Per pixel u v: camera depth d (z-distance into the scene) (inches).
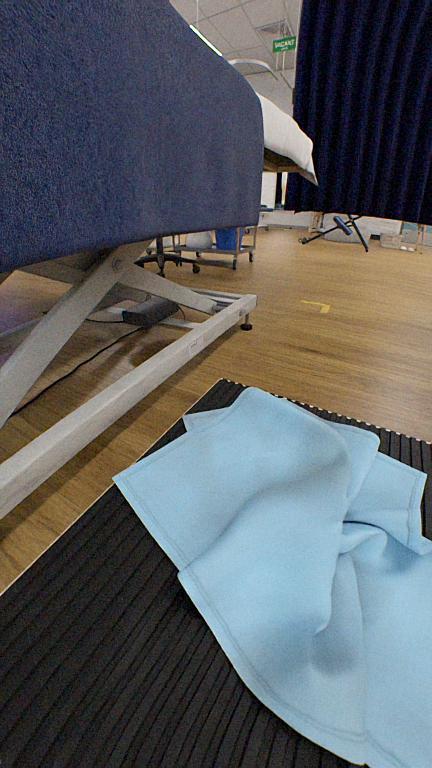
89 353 36.51
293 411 11.08
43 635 5.79
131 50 8.95
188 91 12.68
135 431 24.12
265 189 251.19
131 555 7.85
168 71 11.06
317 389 29.60
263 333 41.98
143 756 4.06
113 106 9.29
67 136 8.38
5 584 13.08
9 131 6.67
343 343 39.44
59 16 6.66
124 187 11.27
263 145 22.55
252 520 7.34
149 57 9.84
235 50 163.00
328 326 44.85
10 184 7.39
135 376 22.08
